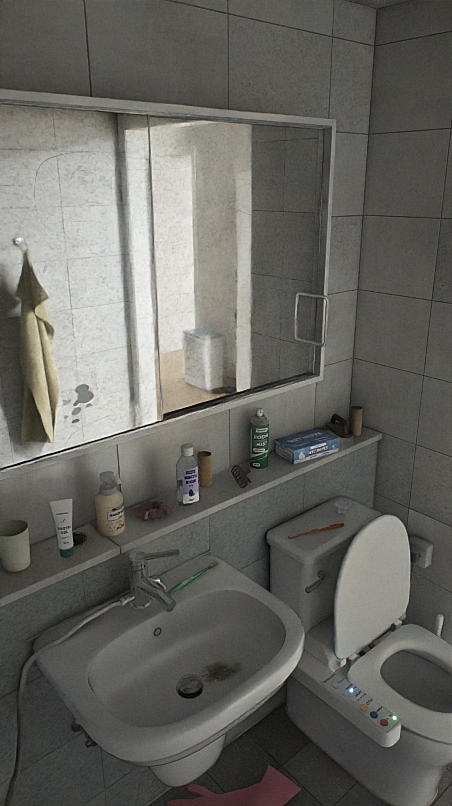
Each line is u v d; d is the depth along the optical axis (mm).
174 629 1545
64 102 1117
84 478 1575
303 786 1924
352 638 1805
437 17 1706
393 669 1977
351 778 1947
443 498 2057
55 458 1297
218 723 1223
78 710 1234
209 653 1546
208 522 1724
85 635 1430
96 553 1487
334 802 1872
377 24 1847
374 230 2021
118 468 1641
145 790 1846
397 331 2043
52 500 1528
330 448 2018
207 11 1462
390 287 2025
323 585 1862
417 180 1864
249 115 1402
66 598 1462
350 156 1926
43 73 1252
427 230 1877
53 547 1512
